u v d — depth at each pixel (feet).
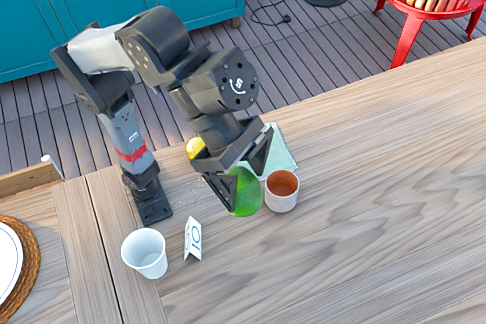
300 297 2.882
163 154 3.596
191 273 2.999
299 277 2.959
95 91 2.187
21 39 6.708
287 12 8.576
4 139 6.936
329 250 3.065
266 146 1.961
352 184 3.373
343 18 8.412
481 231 3.119
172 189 3.397
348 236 3.123
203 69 1.494
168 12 1.562
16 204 3.361
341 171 3.446
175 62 1.643
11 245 3.068
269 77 7.573
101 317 2.850
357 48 7.915
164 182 3.437
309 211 3.248
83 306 2.895
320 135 3.661
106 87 2.222
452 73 4.020
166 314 2.845
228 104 1.490
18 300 2.908
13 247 3.057
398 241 3.091
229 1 7.666
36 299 2.934
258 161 2.088
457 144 3.561
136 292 2.936
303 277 2.959
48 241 3.174
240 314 2.830
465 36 7.985
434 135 3.621
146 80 1.679
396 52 7.146
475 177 3.376
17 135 6.975
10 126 7.087
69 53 2.045
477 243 3.068
